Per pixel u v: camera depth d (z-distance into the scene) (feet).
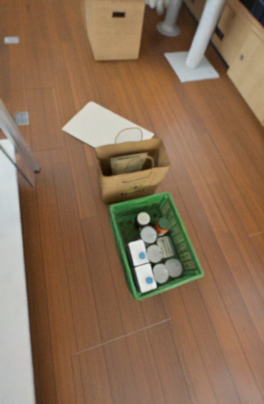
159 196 2.886
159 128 4.219
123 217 3.236
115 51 4.768
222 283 3.039
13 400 1.663
